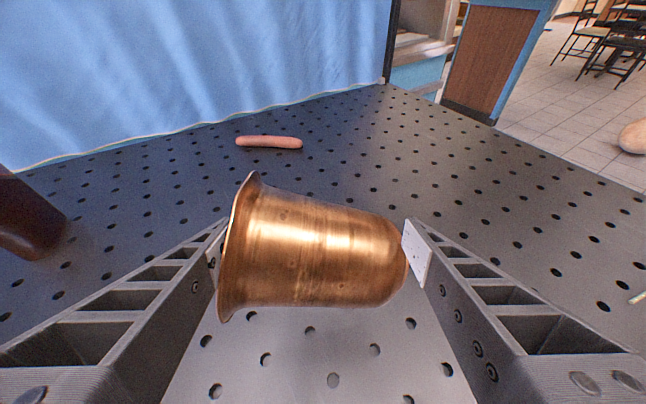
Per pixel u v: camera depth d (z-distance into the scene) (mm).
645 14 2578
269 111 661
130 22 448
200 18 496
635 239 336
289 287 111
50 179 463
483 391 64
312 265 111
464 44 2275
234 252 100
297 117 631
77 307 63
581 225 355
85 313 62
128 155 518
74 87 467
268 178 451
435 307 91
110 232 365
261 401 219
